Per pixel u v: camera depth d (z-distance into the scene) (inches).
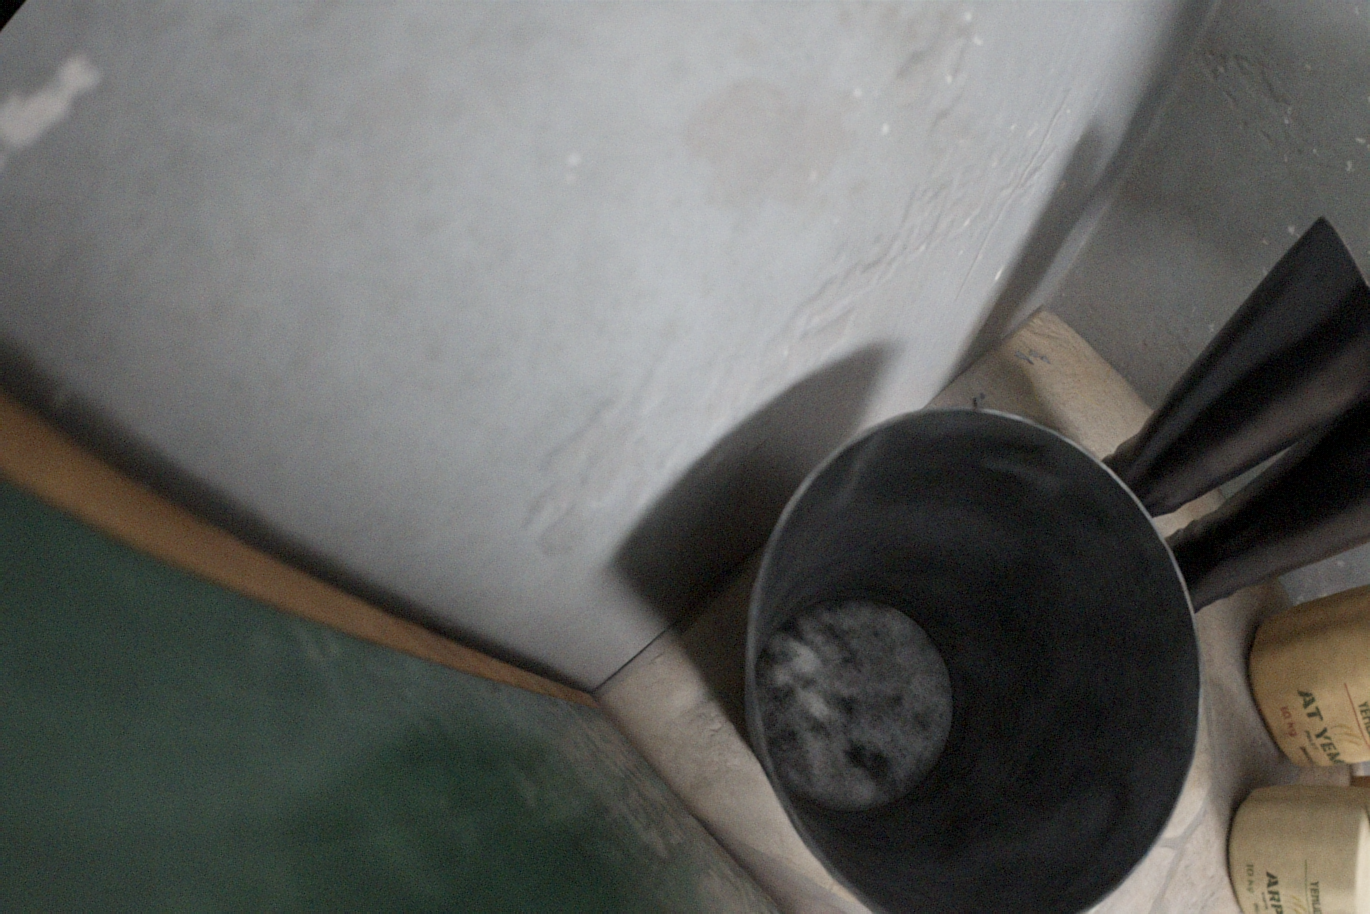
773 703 19.04
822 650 19.59
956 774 16.14
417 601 6.93
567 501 8.03
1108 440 22.80
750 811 18.07
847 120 4.84
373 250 2.90
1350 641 11.04
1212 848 16.03
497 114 2.64
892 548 15.66
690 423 8.93
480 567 7.58
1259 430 8.57
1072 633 12.00
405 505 5.37
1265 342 7.15
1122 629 10.10
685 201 4.68
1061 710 12.22
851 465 9.90
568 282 4.63
